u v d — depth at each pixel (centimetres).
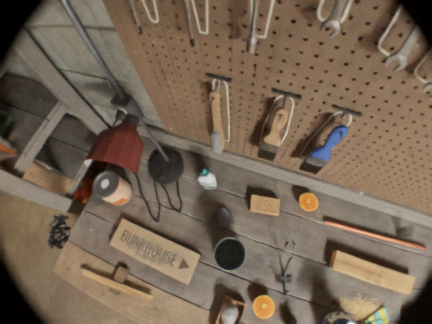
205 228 79.2
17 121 74.6
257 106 50.0
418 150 41.9
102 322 139.4
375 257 71.3
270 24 31.2
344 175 64.0
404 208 68.3
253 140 65.0
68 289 149.2
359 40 27.9
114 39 49.2
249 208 81.5
